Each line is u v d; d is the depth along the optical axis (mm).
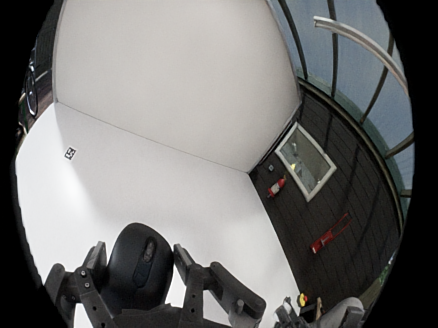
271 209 1405
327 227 658
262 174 1683
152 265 60
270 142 976
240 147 847
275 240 668
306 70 1027
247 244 495
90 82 202
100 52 172
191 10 250
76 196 118
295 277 753
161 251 75
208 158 790
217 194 624
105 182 234
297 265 808
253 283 334
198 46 350
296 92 681
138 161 395
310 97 1118
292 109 795
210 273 65
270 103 669
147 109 425
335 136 766
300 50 810
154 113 452
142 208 298
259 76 519
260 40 388
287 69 527
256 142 887
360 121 391
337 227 538
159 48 299
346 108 579
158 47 295
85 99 218
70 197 96
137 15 181
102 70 218
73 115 178
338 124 728
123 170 317
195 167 651
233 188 782
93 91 232
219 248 392
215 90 500
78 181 142
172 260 80
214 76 455
